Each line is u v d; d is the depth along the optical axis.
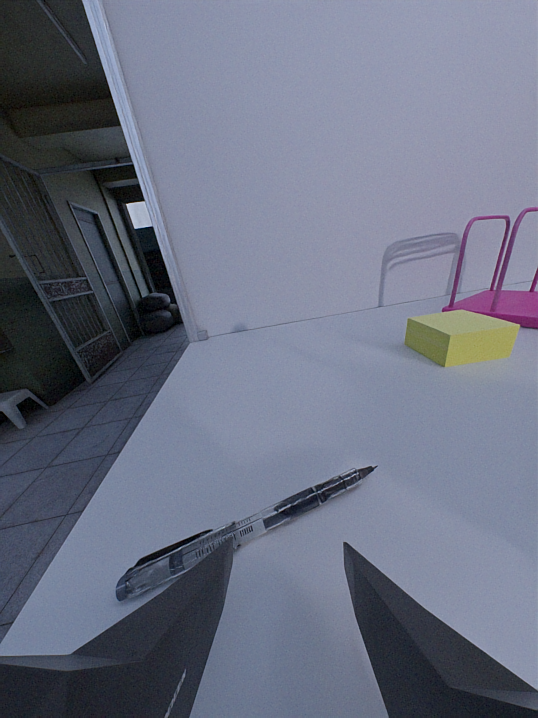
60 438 1.747
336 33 0.333
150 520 0.141
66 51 1.888
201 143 0.366
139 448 0.203
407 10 0.332
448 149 0.411
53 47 1.839
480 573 0.098
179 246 0.422
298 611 0.096
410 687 0.051
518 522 0.112
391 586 0.067
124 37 0.309
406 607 0.059
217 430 0.210
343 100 0.365
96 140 2.734
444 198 0.444
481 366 0.242
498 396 0.197
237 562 0.115
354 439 0.177
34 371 2.155
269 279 0.466
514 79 0.380
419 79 0.366
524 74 0.379
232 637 0.091
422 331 0.278
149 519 0.142
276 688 0.079
